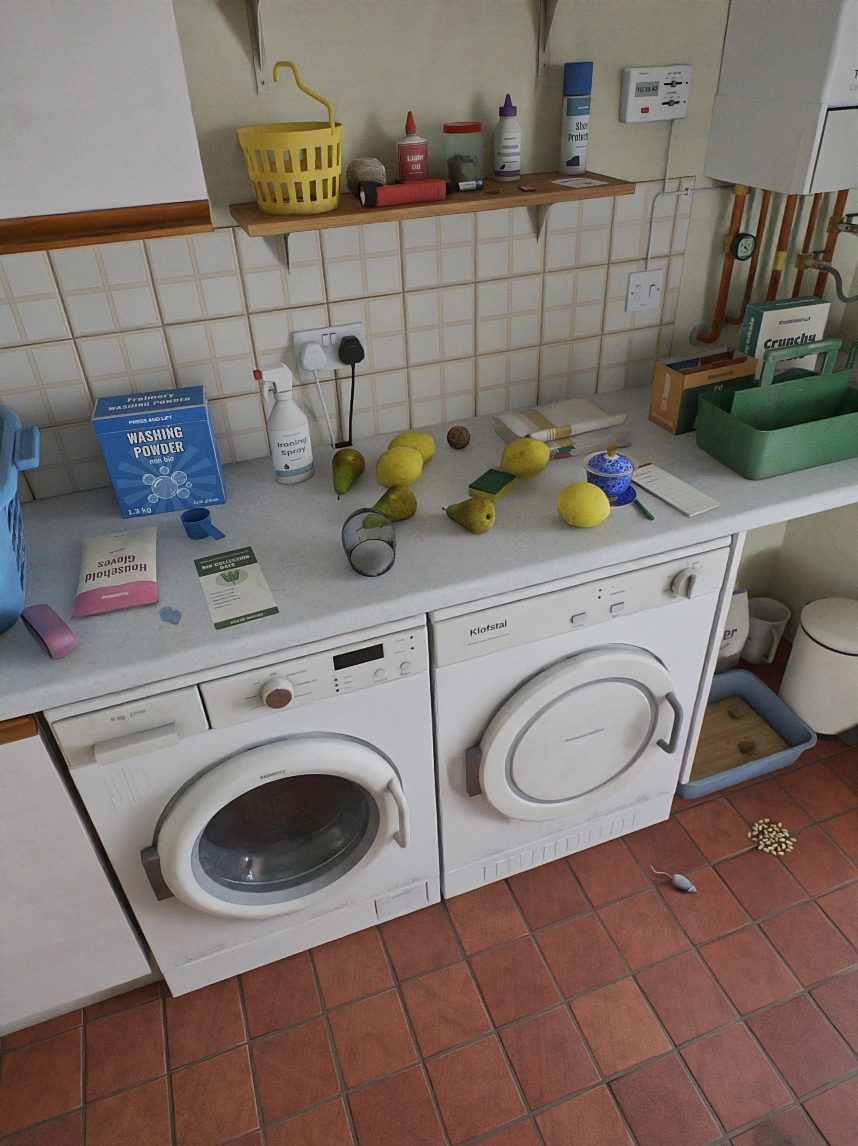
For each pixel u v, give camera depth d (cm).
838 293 171.7
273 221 122.4
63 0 90.9
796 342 167.9
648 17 144.4
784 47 138.2
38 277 132.1
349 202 133.6
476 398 174.2
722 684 221.1
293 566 129.7
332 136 121.2
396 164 142.9
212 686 119.6
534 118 147.0
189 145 102.9
